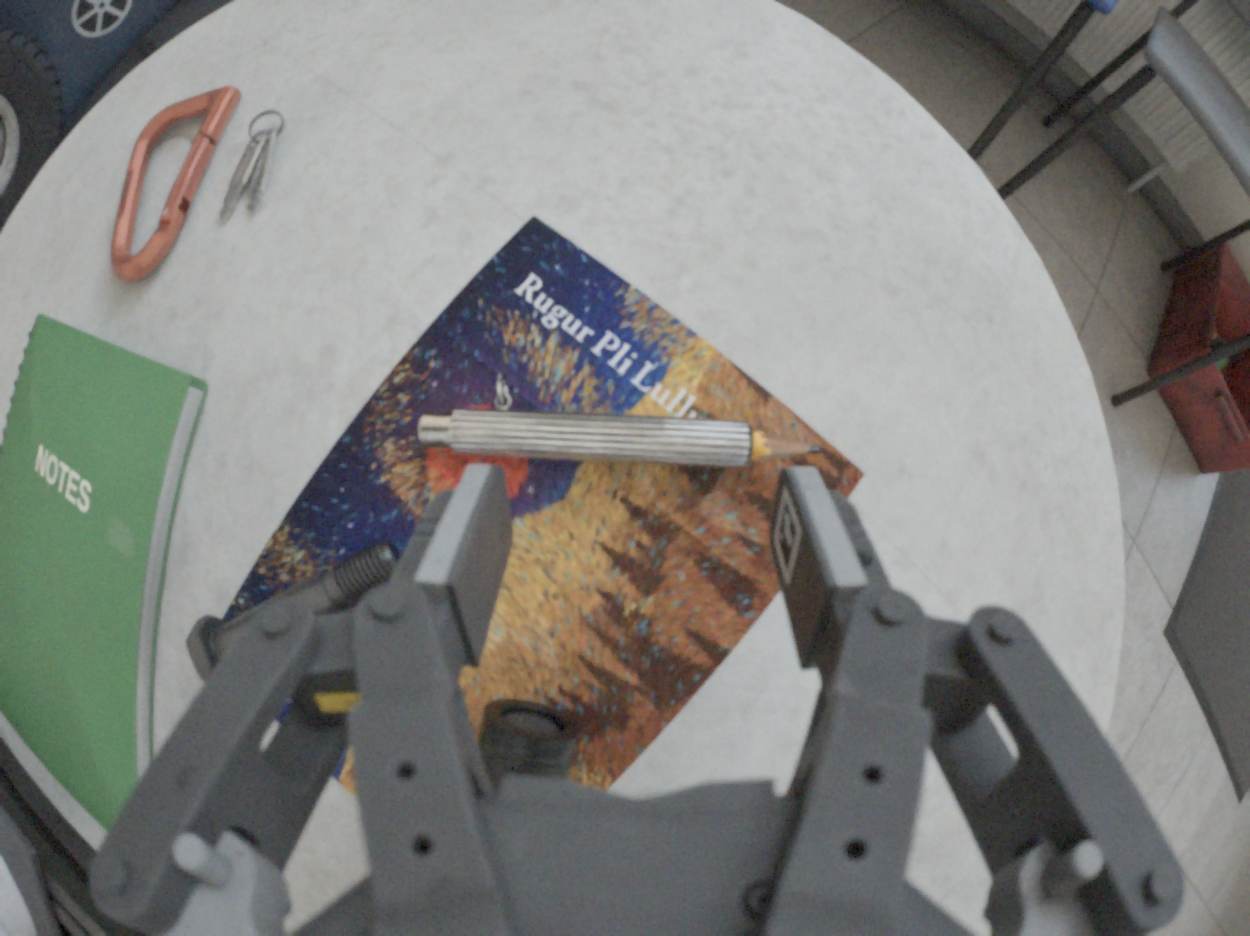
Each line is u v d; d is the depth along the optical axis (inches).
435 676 2.50
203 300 5.92
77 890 3.40
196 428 5.71
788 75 6.56
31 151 15.69
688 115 6.39
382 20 6.59
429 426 5.32
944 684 2.68
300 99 6.36
